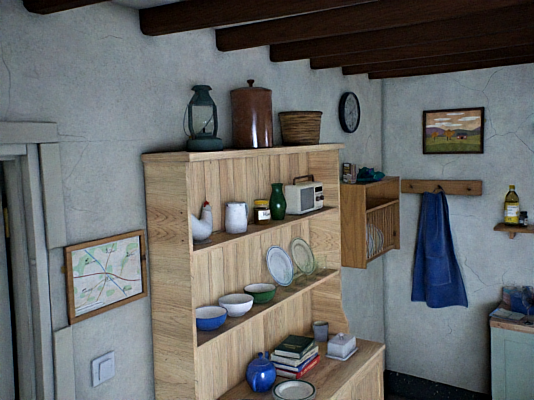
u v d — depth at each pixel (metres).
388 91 3.845
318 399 2.255
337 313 2.914
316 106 3.020
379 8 1.835
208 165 2.182
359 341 2.850
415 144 3.784
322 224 2.902
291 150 2.334
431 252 3.684
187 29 1.812
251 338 2.494
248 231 2.201
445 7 1.722
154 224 1.903
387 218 3.486
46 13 1.557
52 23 1.597
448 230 3.686
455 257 3.622
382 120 3.897
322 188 2.775
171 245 1.870
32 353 1.617
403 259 3.927
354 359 2.630
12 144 1.501
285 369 2.459
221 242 1.990
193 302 1.854
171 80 2.014
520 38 2.387
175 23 1.790
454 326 3.787
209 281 2.214
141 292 1.912
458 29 2.111
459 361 3.800
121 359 1.860
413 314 3.938
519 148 3.440
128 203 1.854
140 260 1.902
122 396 1.870
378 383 2.789
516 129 3.435
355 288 3.576
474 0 1.677
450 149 3.653
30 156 1.545
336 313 2.918
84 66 1.693
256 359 2.366
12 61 1.501
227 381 2.348
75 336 1.698
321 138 3.086
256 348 2.532
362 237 3.076
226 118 2.312
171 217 1.855
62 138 1.629
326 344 2.820
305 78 2.899
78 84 1.678
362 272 3.673
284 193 2.706
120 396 1.863
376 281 3.897
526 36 2.374
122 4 1.798
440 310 3.828
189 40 2.095
